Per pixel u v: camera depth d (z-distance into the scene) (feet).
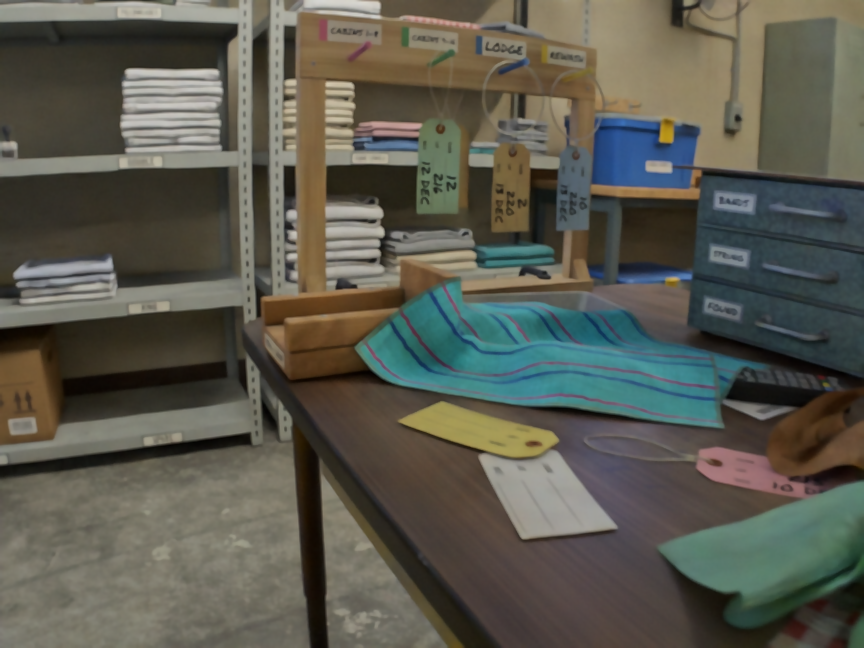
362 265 7.363
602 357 1.999
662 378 1.900
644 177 8.404
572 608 0.993
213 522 5.471
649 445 1.600
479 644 0.946
